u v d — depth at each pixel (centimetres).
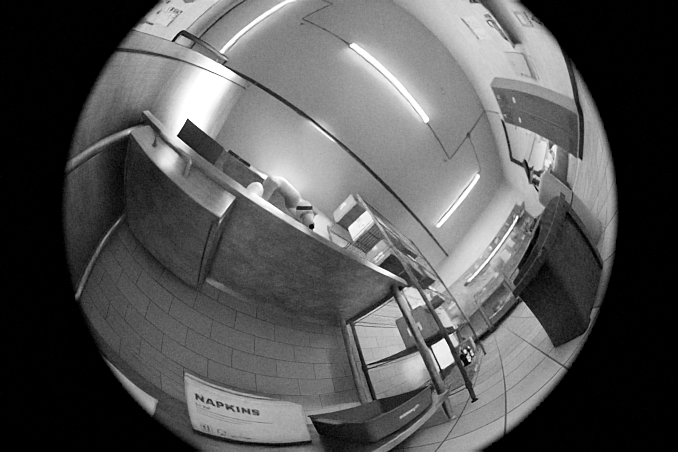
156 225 25.9
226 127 149.7
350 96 163.4
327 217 231.4
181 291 37.7
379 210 249.3
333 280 65.6
